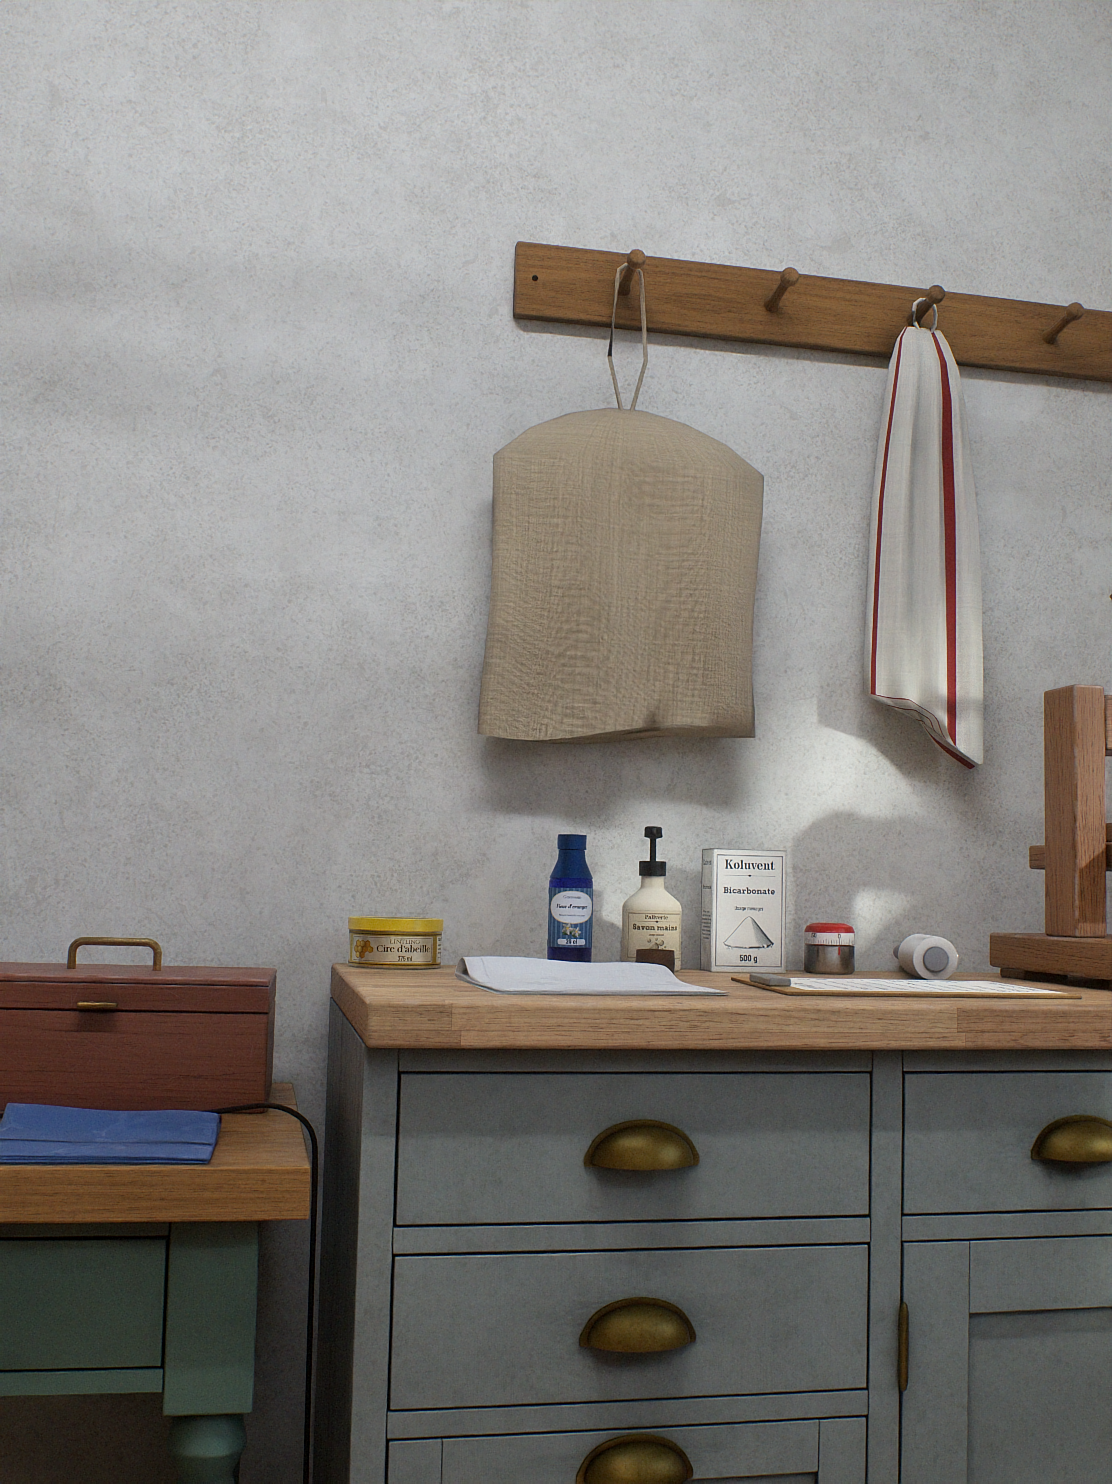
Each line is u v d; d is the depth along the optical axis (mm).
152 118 1831
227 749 1778
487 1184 1248
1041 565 2023
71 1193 1181
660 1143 1260
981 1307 1328
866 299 1986
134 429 1791
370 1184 1229
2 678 1733
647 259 1927
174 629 1779
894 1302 1311
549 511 1801
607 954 1849
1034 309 2037
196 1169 1202
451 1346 1230
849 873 1924
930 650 1902
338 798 1800
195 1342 1227
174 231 1823
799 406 1972
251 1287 1240
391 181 1886
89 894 1730
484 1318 1237
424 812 1819
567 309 1898
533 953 1831
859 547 1970
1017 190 2071
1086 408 2060
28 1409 1664
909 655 1897
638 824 1873
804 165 2007
